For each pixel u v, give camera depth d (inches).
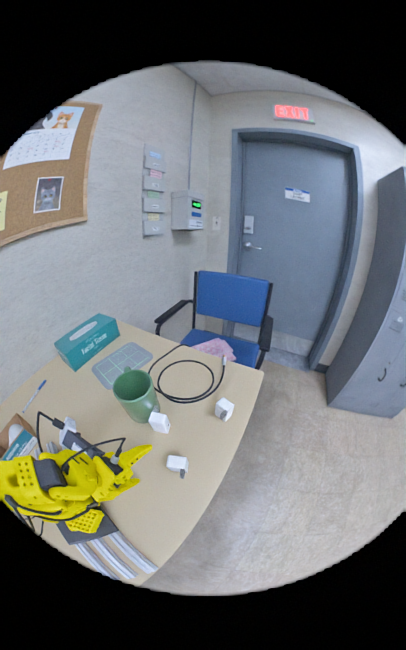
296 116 12.62
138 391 13.60
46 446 7.21
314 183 29.66
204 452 10.21
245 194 41.58
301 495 19.87
